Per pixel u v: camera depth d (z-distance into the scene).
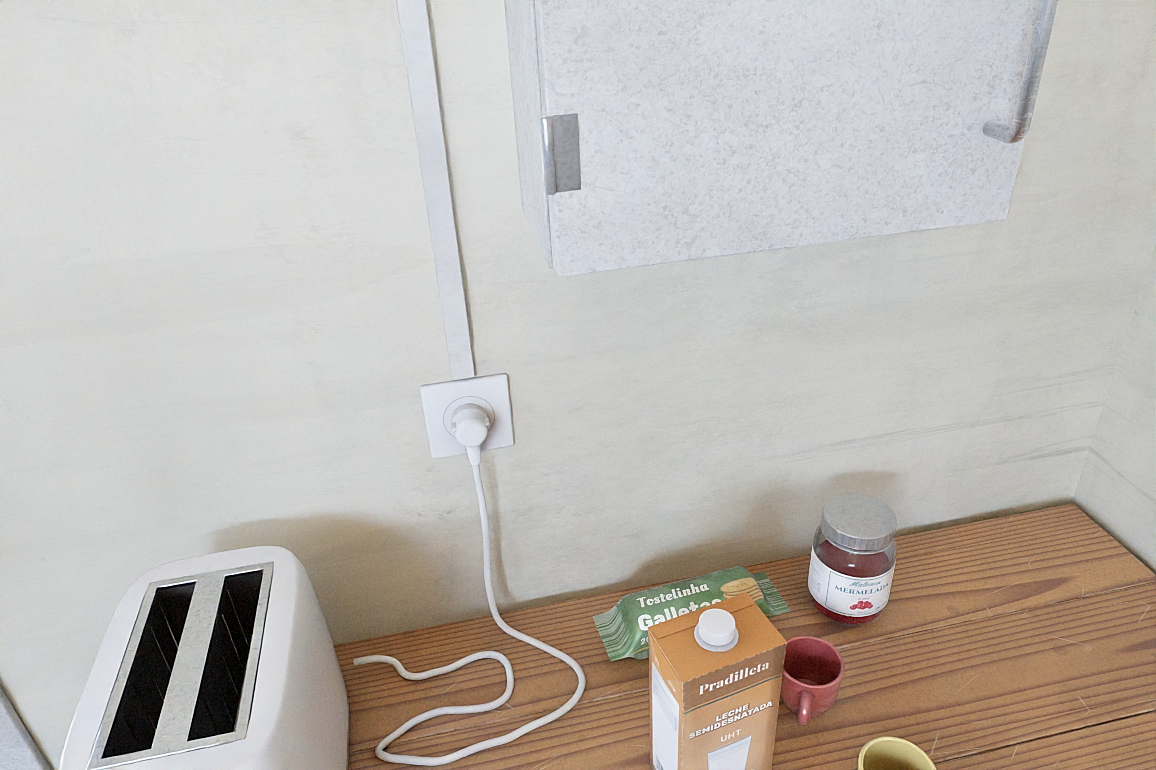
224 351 0.724
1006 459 1.000
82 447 0.740
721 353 0.836
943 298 0.861
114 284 0.676
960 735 0.762
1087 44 0.755
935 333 0.882
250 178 0.658
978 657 0.837
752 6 0.520
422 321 0.750
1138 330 0.924
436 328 0.756
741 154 0.567
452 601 0.924
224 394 0.744
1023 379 0.942
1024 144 0.792
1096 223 0.856
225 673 0.676
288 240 0.689
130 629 0.666
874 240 0.809
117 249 0.664
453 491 0.850
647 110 0.538
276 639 0.650
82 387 0.713
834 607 0.869
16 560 0.782
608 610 0.914
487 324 0.765
